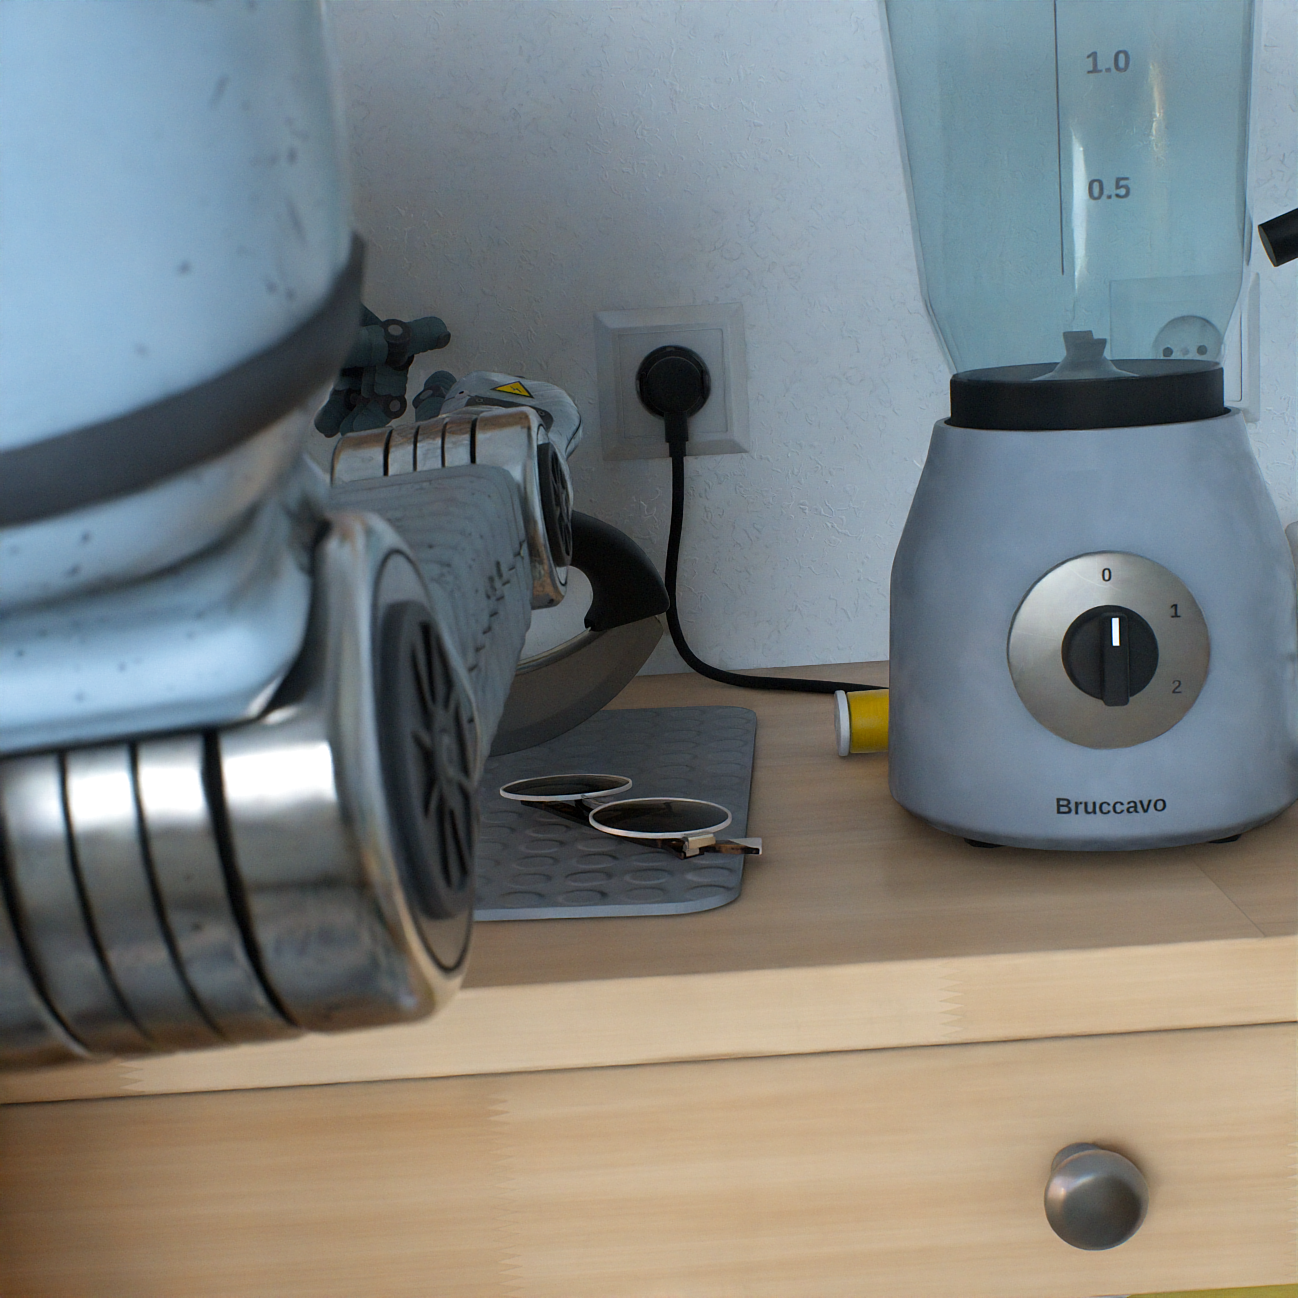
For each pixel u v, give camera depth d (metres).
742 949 0.710
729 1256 0.719
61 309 0.256
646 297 1.139
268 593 0.328
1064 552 0.762
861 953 0.699
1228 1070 0.710
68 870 0.337
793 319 1.143
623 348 1.134
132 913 0.339
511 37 1.112
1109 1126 0.713
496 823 0.868
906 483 1.161
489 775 0.948
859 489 1.161
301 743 0.334
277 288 0.279
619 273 1.137
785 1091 0.708
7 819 0.338
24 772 0.338
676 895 0.758
